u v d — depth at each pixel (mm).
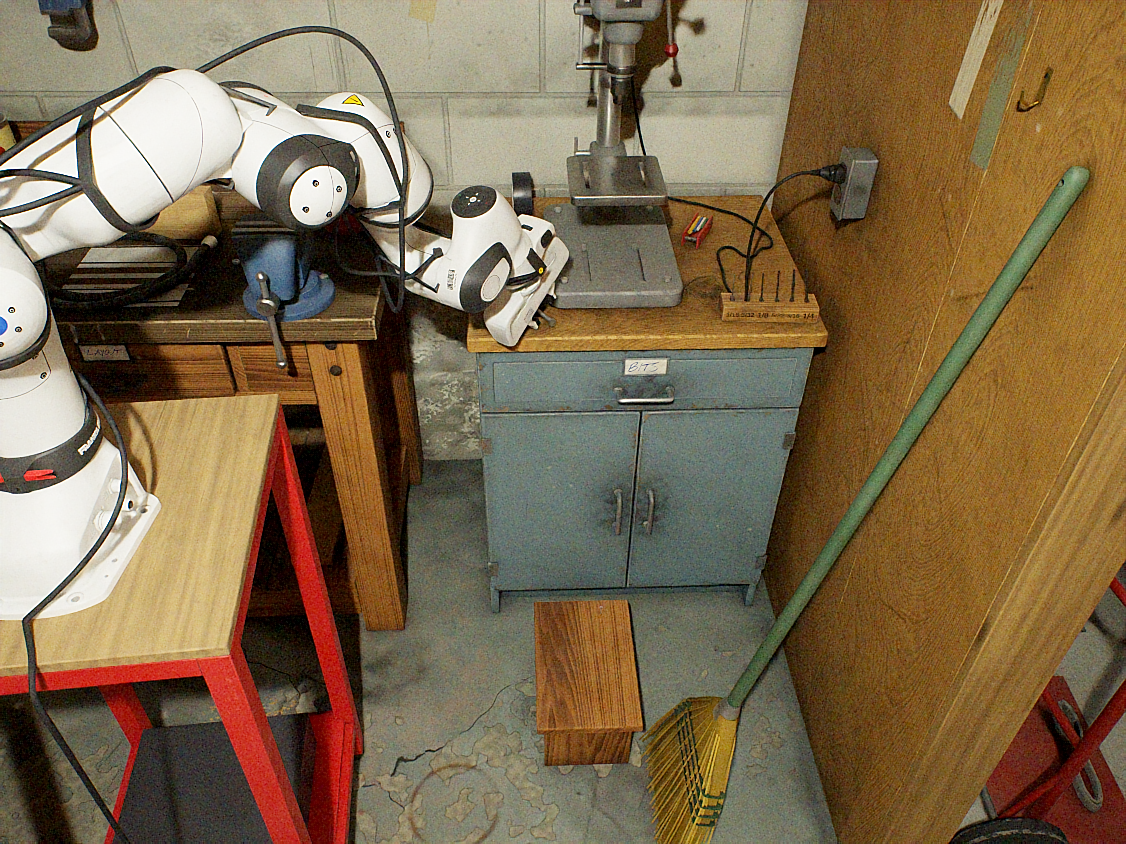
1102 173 878
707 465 1785
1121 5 849
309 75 1805
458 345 2245
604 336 1561
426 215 2013
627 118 1891
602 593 2130
